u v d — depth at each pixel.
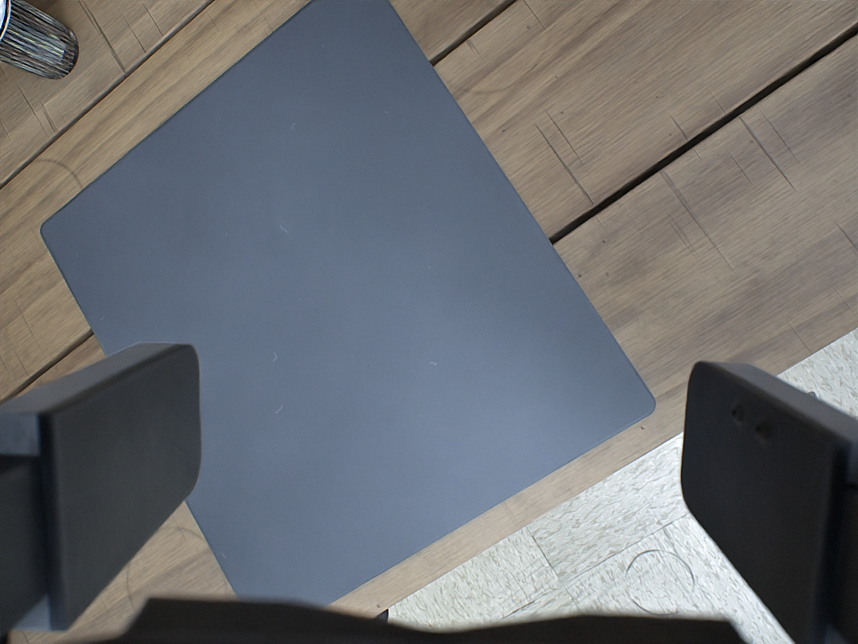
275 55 0.357
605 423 0.314
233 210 0.362
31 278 0.397
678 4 0.309
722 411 0.088
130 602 0.379
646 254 0.312
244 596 0.359
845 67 0.292
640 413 0.310
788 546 0.070
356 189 0.345
